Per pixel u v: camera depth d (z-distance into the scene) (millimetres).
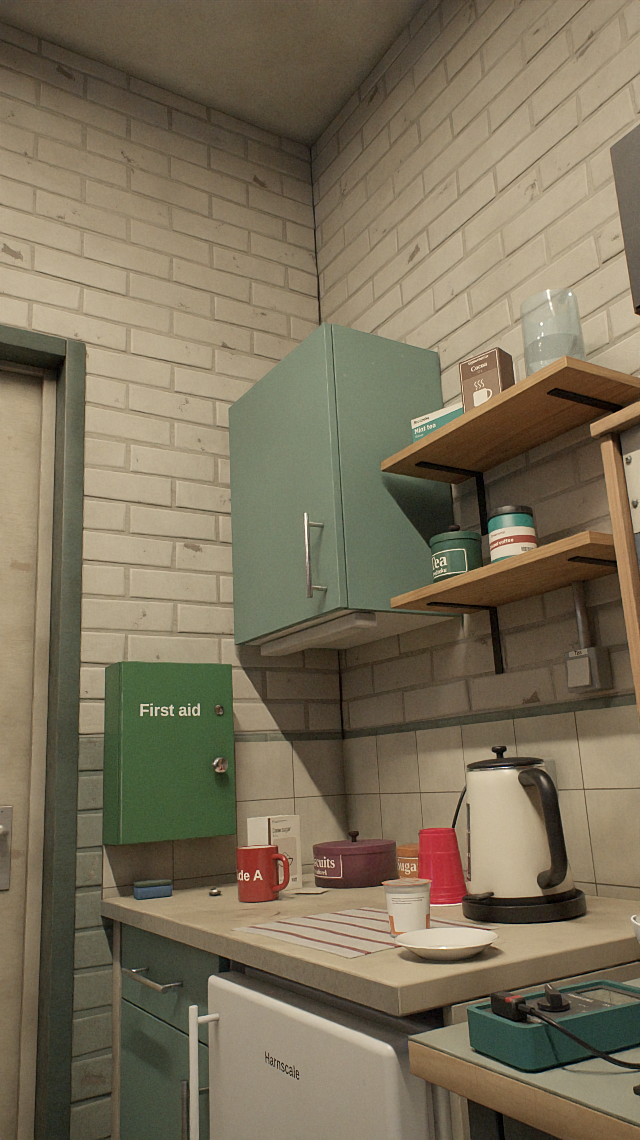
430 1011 992
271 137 2426
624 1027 737
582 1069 693
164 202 2180
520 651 1595
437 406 1843
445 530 1770
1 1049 1623
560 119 1626
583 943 1031
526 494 1618
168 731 1735
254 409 1973
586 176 1561
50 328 1928
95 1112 1606
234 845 1863
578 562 1331
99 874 1707
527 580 1440
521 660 1591
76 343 1939
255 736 1960
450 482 1773
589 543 1221
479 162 1823
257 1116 1102
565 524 1526
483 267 1782
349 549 1627
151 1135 1452
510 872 1207
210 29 2094
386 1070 886
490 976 941
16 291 1906
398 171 2089
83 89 2130
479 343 1772
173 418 2044
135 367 2021
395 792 1874
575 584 1461
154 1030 1481
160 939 1493
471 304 1811
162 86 2255
